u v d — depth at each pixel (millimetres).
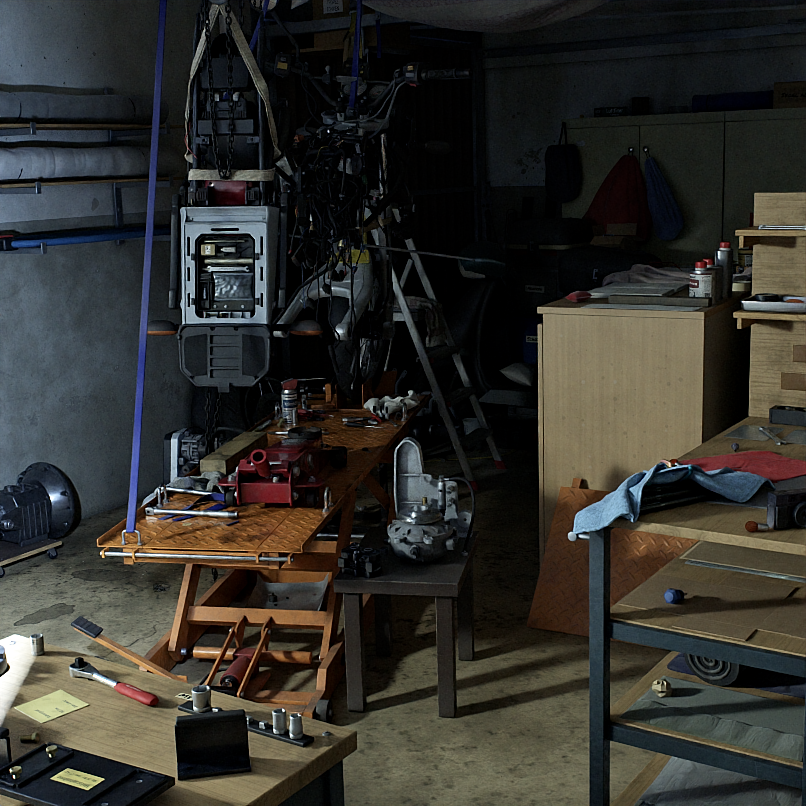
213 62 3909
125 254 5766
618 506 2544
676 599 2707
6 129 4891
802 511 2451
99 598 4629
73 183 5022
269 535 3505
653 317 4173
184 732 1562
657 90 7716
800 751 2536
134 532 3446
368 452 4449
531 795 3108
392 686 3775
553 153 7583
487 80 8363
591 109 7984
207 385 3878
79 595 4668
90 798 1438
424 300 6158
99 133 5570
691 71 7575
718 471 2727
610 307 4268
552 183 7624
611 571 4179
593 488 4397
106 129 5450
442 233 8102
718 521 2527
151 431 6008
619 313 4227
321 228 4583
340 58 7007
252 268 3901
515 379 7055
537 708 3594
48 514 5105
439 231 8069
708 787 2802
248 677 3668
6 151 4901
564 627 4153
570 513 4344
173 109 5945
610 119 7455
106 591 4703
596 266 6591
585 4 5178
